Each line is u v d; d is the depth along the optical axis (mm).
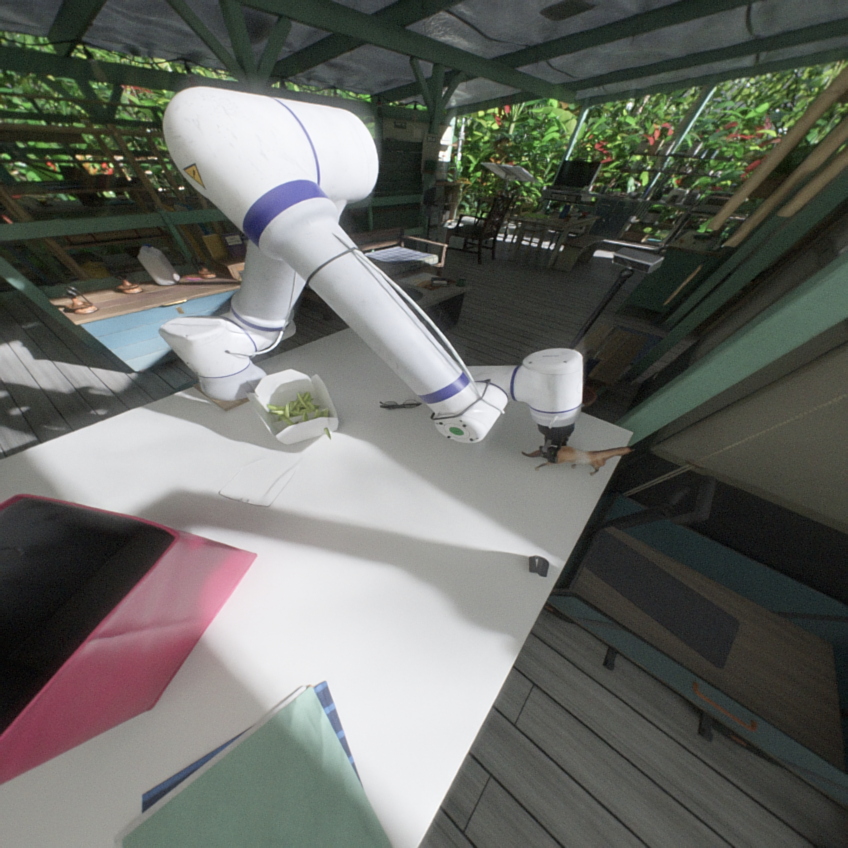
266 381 838
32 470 712
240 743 407
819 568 1088
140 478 710
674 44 3031
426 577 578
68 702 296
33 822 355
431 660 485
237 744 407
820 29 3013
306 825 361
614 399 2161
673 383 809
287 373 853
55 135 1811
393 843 357
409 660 484
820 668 889
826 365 697
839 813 815
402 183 3317
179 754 400
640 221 5477
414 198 3502
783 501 992
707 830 784
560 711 938
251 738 411
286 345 2496
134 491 684
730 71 4164
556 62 3344
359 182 453
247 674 462
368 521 658
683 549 1038
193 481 711
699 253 2603
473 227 4340
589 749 881
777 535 1093
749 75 4102
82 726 323
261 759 397
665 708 955
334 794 379
